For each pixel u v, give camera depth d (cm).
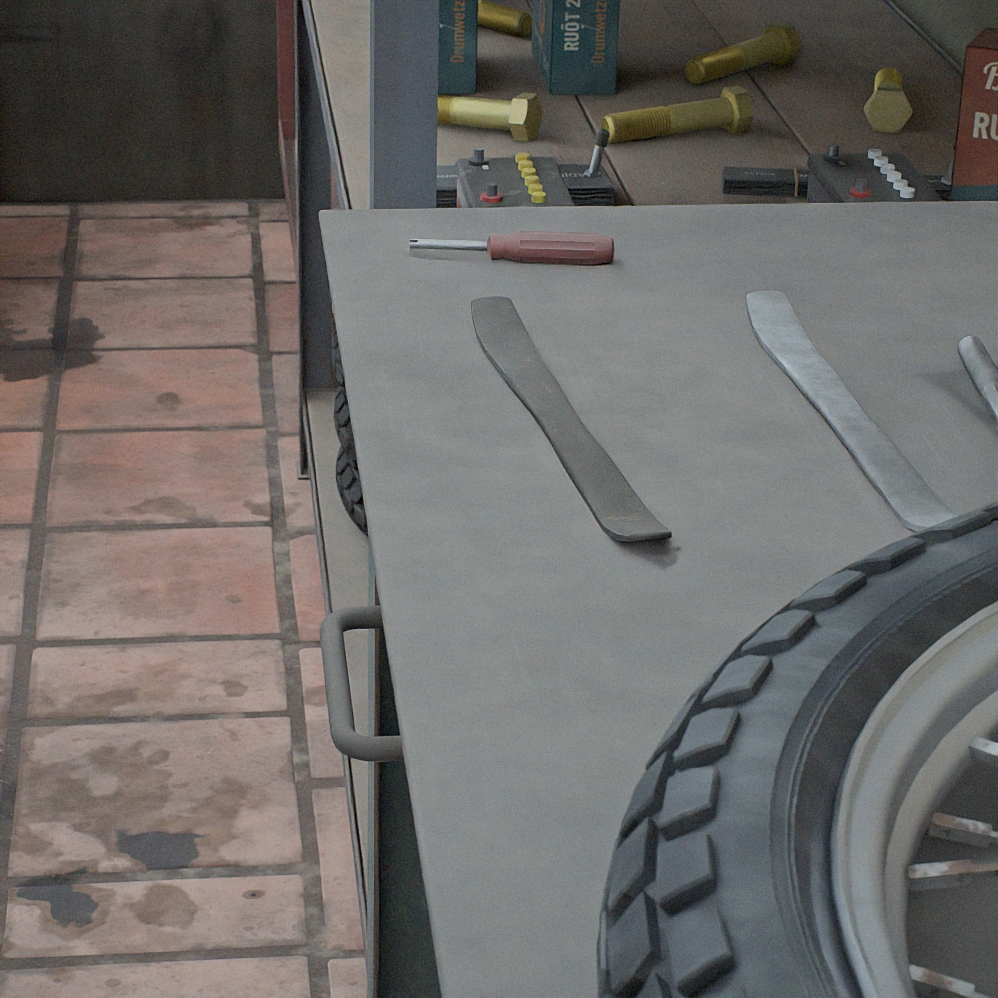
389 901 143.3
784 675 67.6
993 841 66.9
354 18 250.6
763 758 63.5
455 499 96.2
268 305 350.8
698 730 65.0
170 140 386.8
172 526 286.3
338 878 221.8
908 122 221.9
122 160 387.3
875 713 66.7
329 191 287.5
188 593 270.8
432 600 88.5
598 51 225.6
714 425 103.4
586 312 114.9
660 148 213.1
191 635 262.6
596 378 107.7
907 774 66.1
